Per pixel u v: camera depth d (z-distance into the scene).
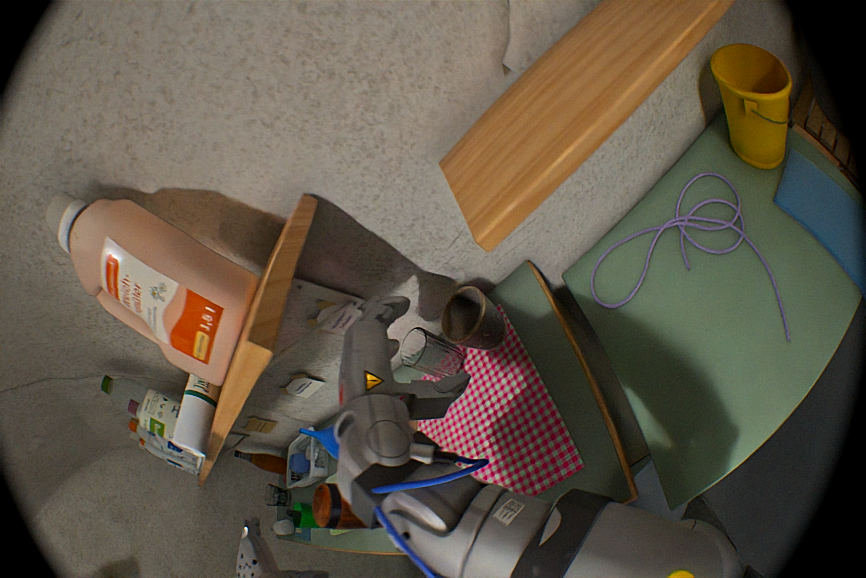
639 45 0.122
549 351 0.367
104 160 0.135
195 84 0.156
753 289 0.193
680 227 0.321
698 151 0.312
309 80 0.210
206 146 0.207
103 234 0.118
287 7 0.147
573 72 0.178
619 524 0.070
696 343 0.258
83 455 0.333
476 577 0.085
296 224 0.247
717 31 0.155
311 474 0.639
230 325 0.189
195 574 0.453
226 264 0.202
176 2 0.087
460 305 0.457
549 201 0.400
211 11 0.115
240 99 0.192
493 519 0.101
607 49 0.151
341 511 0.330
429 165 0.326
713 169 0.281
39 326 0.129
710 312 0.251
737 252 0.228
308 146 0.263
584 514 0.081
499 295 0.490
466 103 0.276
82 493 0.273
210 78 0.161
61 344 0.184
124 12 0.057
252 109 0.206
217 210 0.268
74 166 0.107
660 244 0.355
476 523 0.101
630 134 0.326
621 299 0.389
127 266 0.134
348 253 0.392
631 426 0.444
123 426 0.474
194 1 0.098
